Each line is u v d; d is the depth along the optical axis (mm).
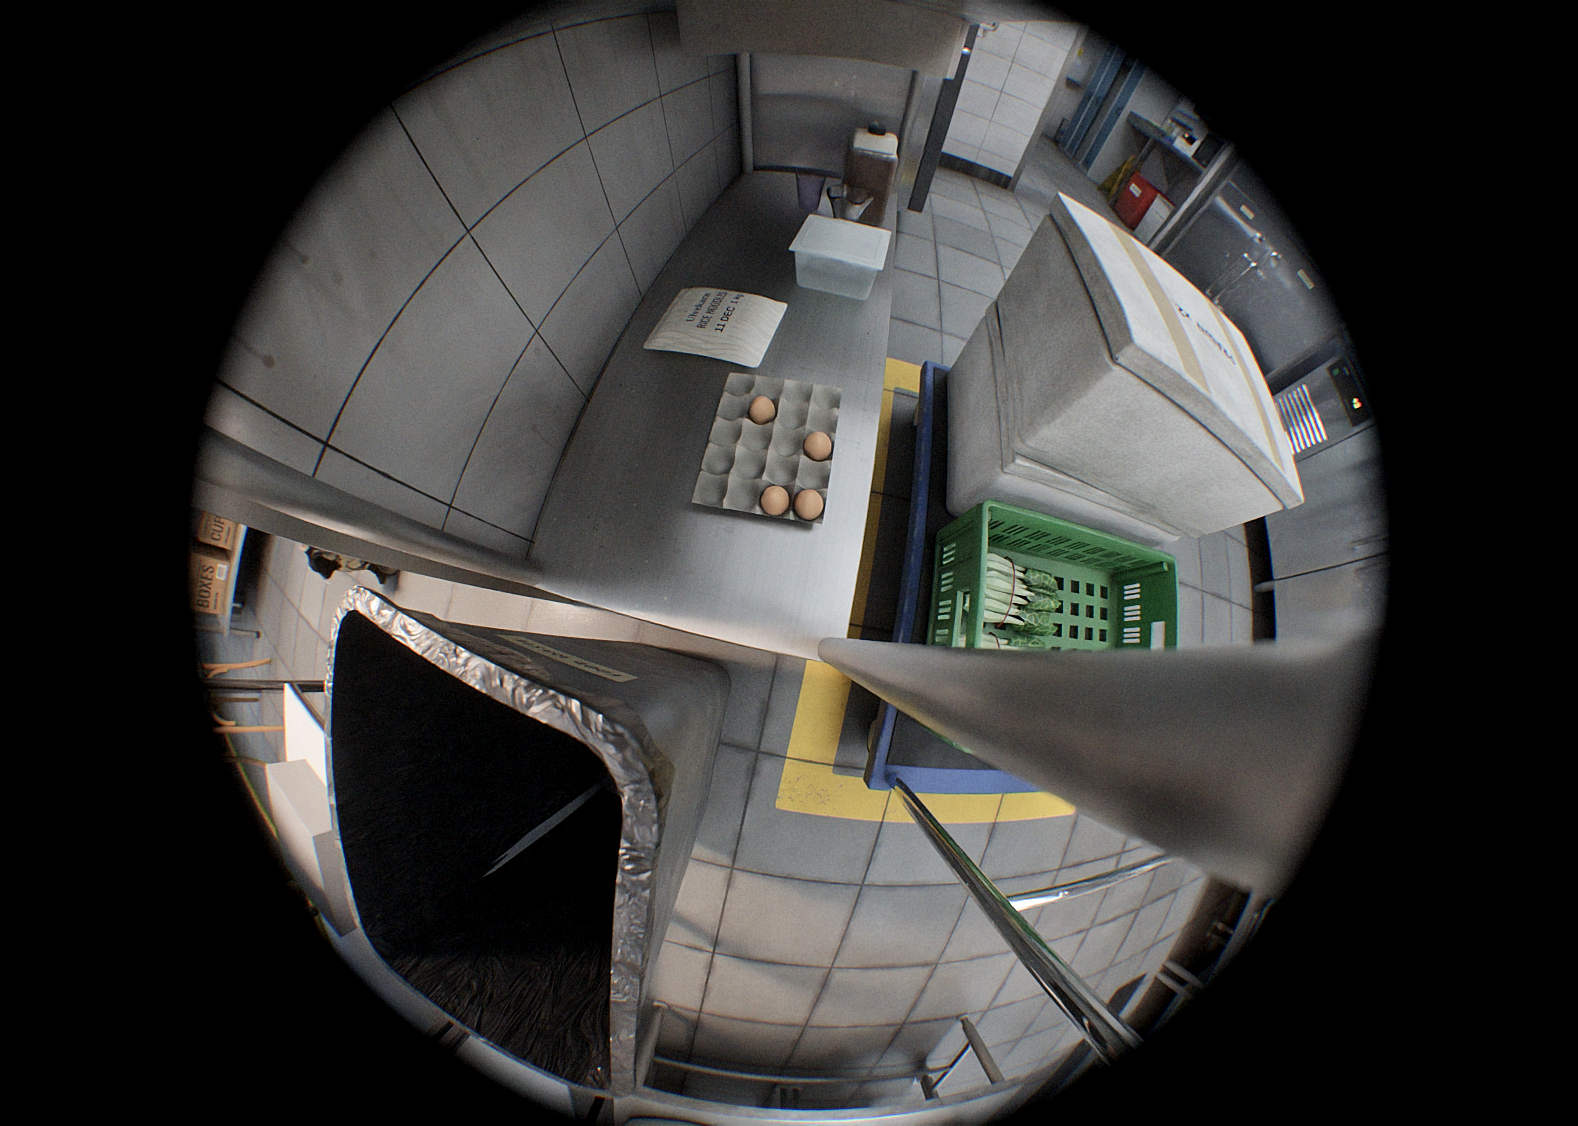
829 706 695
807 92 541
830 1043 443
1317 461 424
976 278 1012
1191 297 232
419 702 226
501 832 324
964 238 1084
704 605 511
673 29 231
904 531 780
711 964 528
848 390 599
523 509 513
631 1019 96
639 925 120
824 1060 416
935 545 585
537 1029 99
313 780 318
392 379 218
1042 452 373
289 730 353
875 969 530
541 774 434
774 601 516
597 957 224
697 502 516
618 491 546
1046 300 315
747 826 631
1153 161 1066
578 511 537
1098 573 586
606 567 519
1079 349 258
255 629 575
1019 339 386
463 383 323
